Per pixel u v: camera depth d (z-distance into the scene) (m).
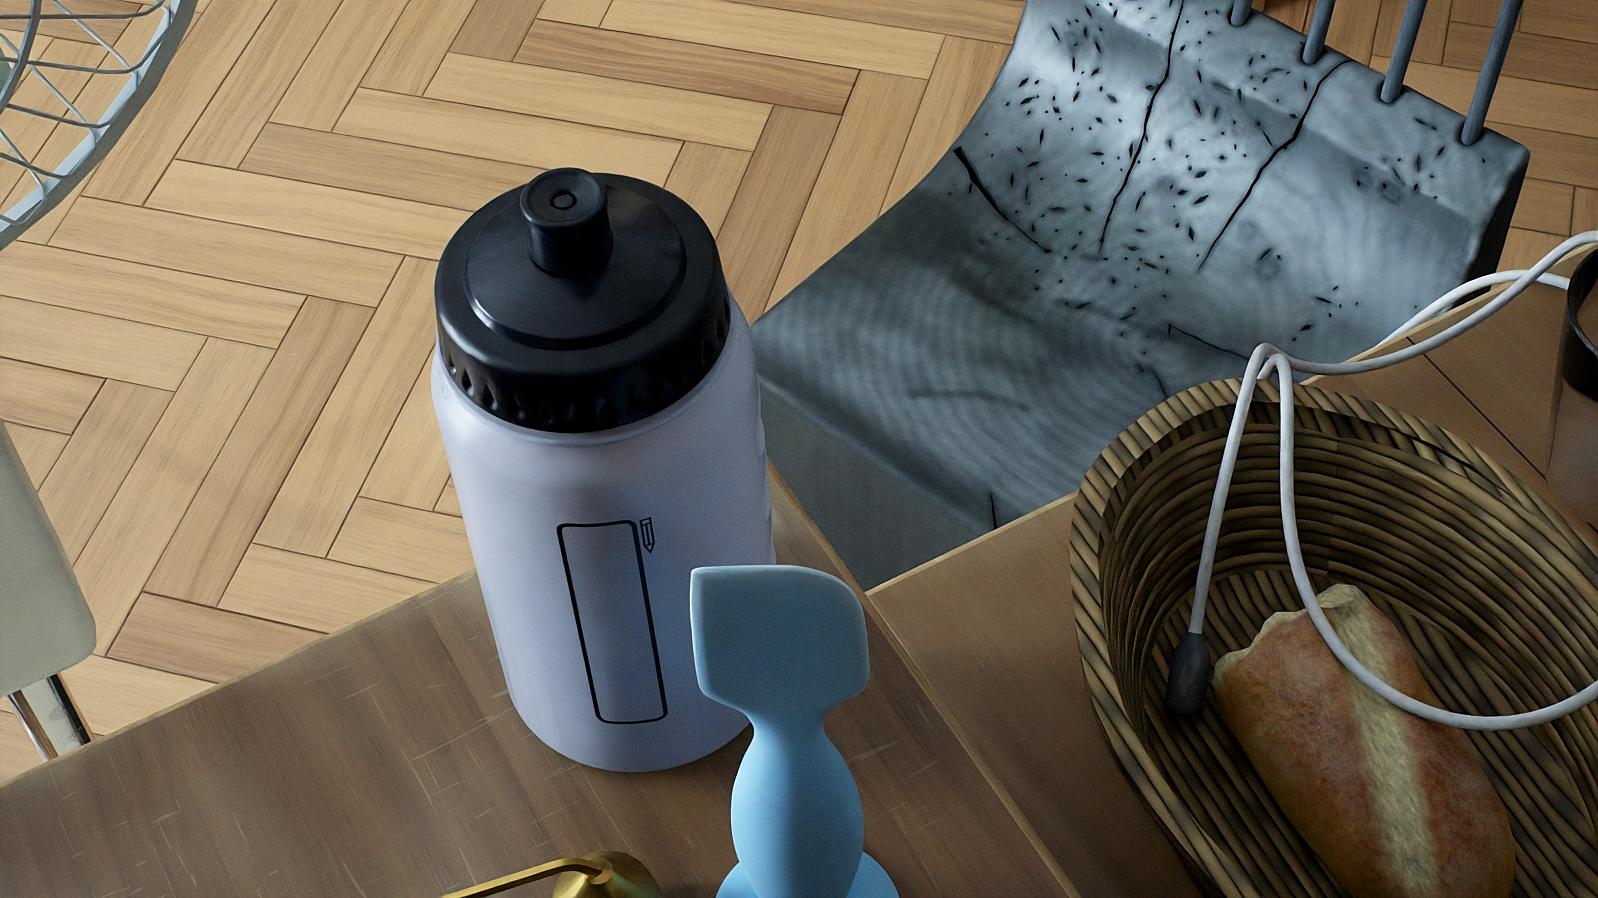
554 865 0.600
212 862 0.656
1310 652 0.747
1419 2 1.195
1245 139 1.295
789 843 0.580
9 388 1.921
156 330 1.955
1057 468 1.245
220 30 2.201
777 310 1.315
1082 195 1.348
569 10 2.194
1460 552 0.786
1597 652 0.746
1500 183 1.205
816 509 1.322
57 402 1.909
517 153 2.072
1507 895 0.721
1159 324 1.307
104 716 1.708
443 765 0.673
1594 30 2.113
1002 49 2.131
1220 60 1.285
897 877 0.643
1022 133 1.372
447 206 2.033
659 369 0.548
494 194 2.040
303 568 1.788
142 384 1.917
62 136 2.116
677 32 2.167
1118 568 0.778
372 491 1.833
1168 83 1.316
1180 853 0.692
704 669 0.537
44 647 0.884
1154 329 1.306
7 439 0.831
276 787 0.671
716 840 0.653
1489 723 0.722
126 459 1.866
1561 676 0.763
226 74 2.160
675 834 0.655
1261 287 1.294
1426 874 0.714
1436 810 0.712
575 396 0.545
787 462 1.314
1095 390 1.282
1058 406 1.273
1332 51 1.259
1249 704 0.754
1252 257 1.298
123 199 2.059
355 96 2.131
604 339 0.545
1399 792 0.723
